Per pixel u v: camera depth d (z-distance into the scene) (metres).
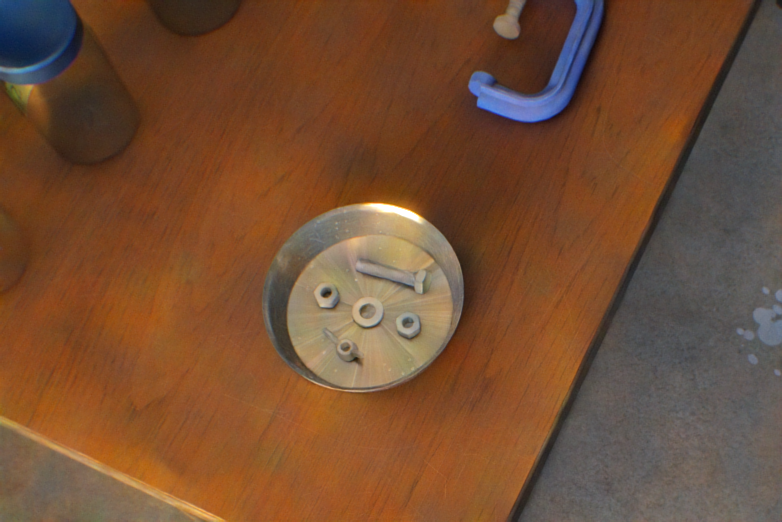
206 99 0.960
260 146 0.944
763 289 1.678
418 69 0.956
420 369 0.833
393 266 0.892
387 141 0.938
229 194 0.932
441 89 0.949
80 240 0.928
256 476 0.861
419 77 0.954
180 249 0.921
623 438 1.627
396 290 0.886
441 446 0.859
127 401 0.885
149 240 0.925
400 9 0.974
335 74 0.959
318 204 0.925
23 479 1.663
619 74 0.943
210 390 0.884
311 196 0.927
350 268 0.893
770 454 1.607
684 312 1.677
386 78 0.955
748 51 1.797
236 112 0.954
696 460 1.611
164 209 0.932
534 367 0.873
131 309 0.908
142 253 0.922
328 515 0.849
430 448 0.860
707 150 1.751
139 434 0.877
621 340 1.670
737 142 1.752
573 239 0.902
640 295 1.688
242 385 0.883
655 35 0.952
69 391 0.891
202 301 0.906
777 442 1.612
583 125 0.931
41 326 0.908
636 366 1.657
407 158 0.932
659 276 1.695
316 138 0.943
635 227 0.902
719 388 1.640
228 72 0.966
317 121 0.947
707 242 1.707
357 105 0.949
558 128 0.932
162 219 0.929
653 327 1.673
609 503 1.601
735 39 0.947
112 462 0.871
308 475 0.859
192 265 0.916
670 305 1.681
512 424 0.861
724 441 1.617
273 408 0.876
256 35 0.975
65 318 0.909
